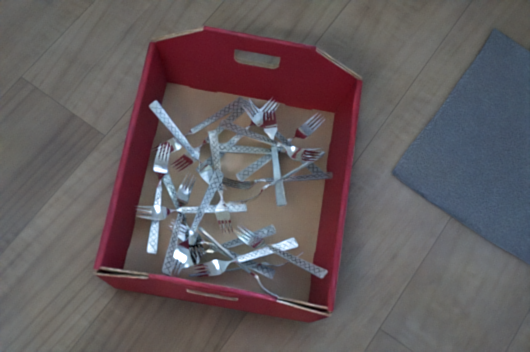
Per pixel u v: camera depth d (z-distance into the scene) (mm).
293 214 1388
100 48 1481
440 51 1539
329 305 1221
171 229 1360
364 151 1447
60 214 1357
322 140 1445
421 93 1501
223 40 1334
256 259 1353
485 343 1335
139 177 1358
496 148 1465
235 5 1540
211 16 1526
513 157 1461
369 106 1482
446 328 1339
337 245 1258
